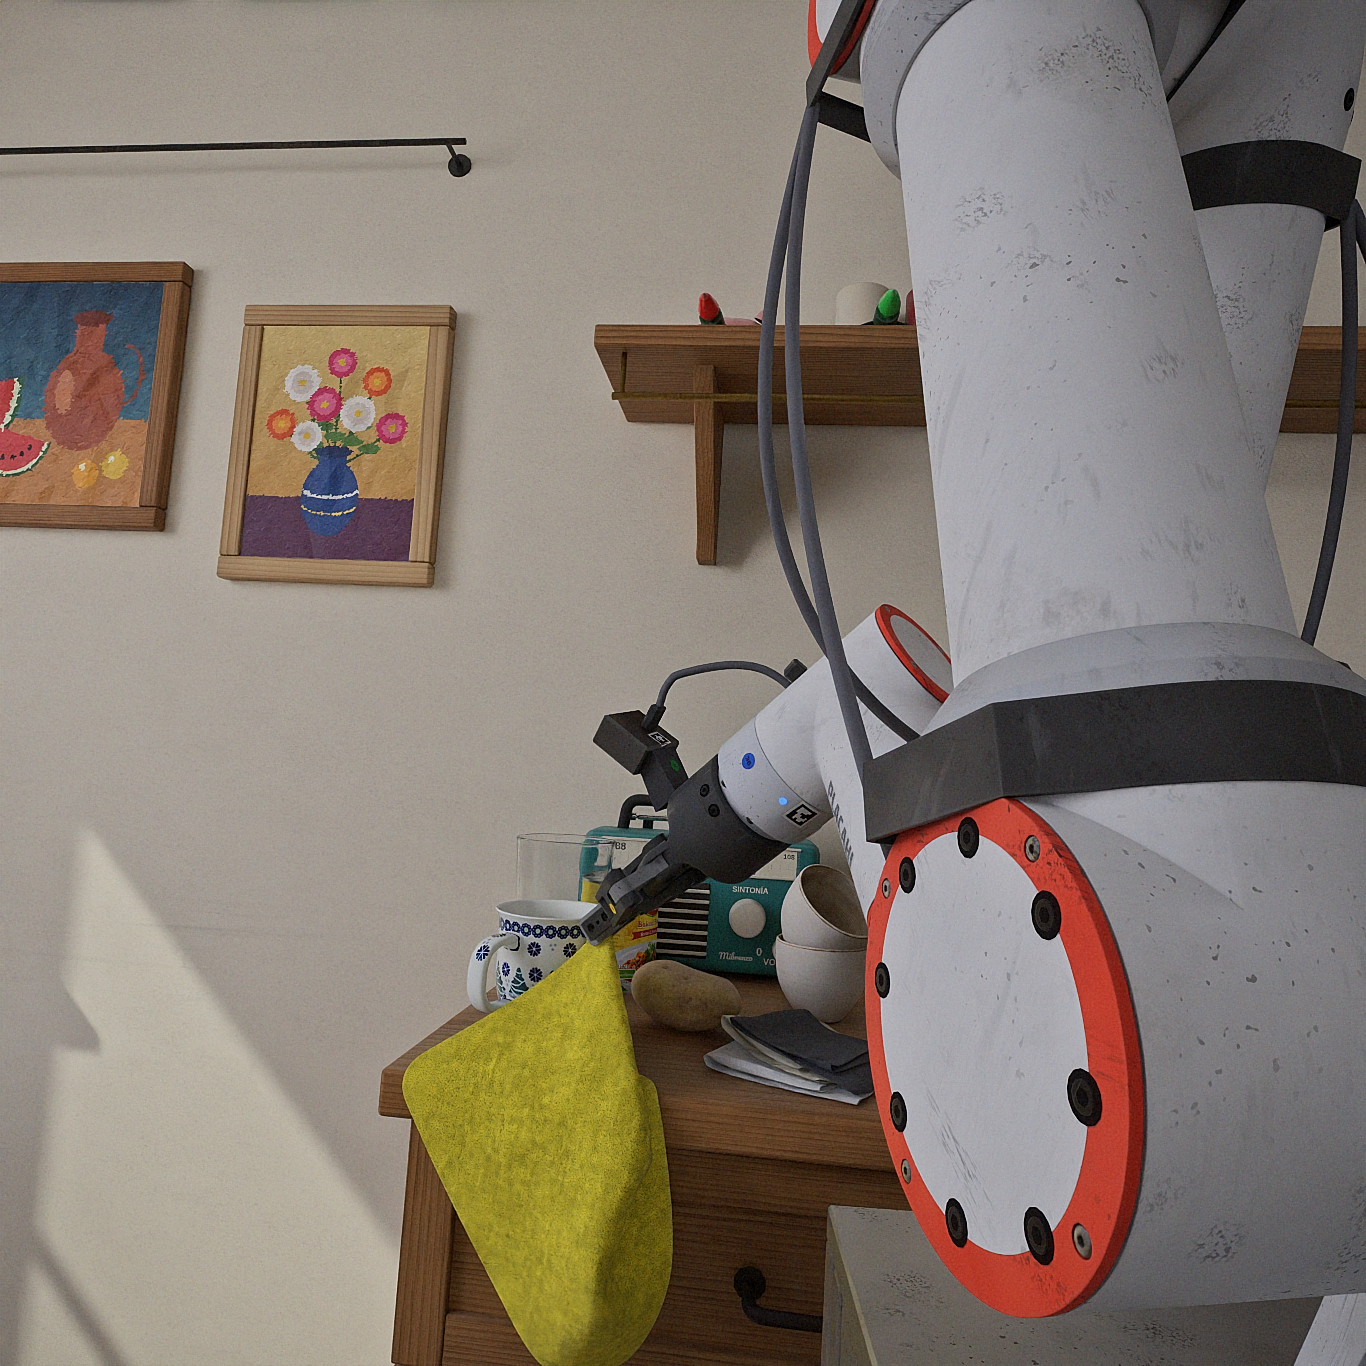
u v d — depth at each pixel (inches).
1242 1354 13.27
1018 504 9.61
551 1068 23.04
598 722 41.71
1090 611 8.79
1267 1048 6.57
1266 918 7.10
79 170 47.73
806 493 12.05
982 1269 7.82
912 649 19.25
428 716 42.65
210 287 46.18
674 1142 22.50
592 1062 22.80
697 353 35.31
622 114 44.58
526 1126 22.47
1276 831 7.32
